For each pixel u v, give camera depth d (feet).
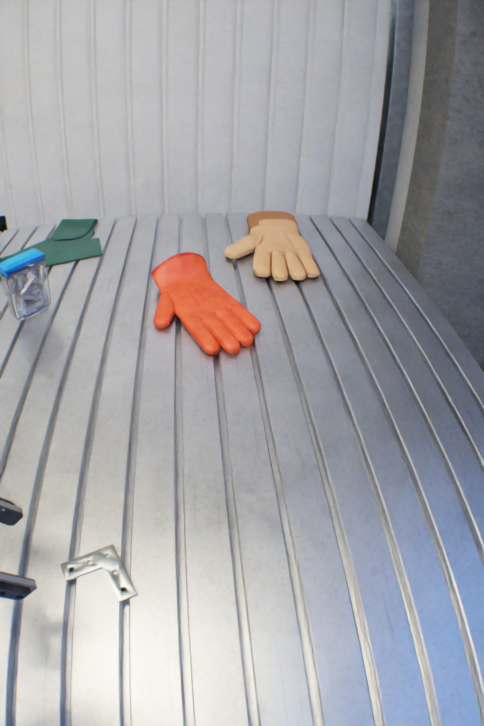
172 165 3.617
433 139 2.866
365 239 3.234
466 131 2.634
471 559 1.276
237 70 3.067
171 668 1.039
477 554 1.288
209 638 1.117
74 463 1.581
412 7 2.471
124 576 1.244
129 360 2.035
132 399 1.847
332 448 1.672
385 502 1.481
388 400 1.876
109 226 3.258
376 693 0.974
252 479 1.561
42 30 2.556
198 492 1.513
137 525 1.402
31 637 1.059
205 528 1.406
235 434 1.719
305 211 3.993
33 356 2.045
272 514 1.452
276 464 1.662
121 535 1.369
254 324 2.194
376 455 1.645
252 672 1.068
